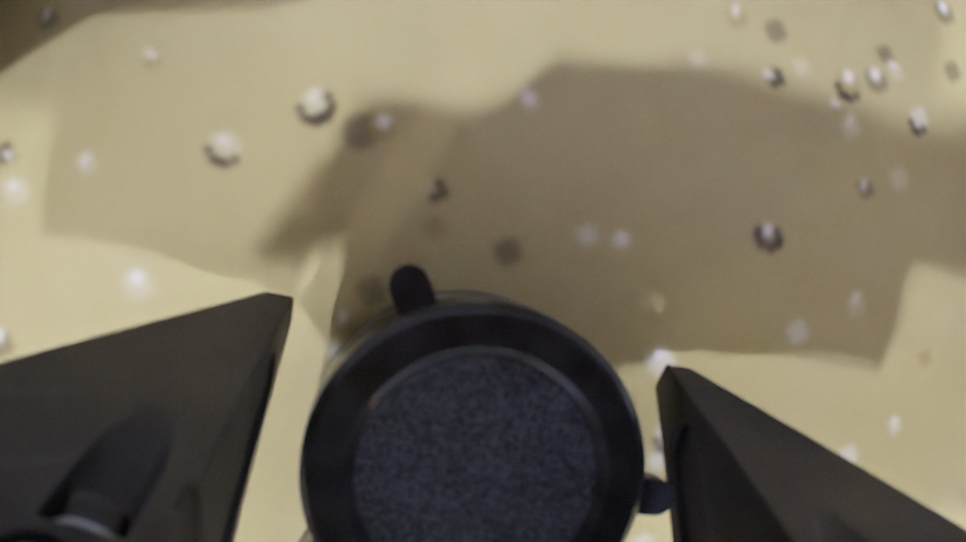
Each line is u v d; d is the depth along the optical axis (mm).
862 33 127
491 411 96
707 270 124
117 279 112
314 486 92
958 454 133
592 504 98
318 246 116
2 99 108
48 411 64
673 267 123
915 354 130
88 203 111
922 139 129
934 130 129
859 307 128
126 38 111
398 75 116
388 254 117
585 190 121
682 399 106
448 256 118
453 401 95
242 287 114
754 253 125
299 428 116
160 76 112
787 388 127
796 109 125
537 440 97
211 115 113
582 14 120
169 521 55
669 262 123
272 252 115
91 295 111
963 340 132
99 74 110
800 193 126
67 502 57
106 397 70
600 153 121
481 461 96
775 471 86
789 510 77
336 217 116
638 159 122
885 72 128
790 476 85
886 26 127
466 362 96
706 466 94
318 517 93
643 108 122
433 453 95
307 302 116
